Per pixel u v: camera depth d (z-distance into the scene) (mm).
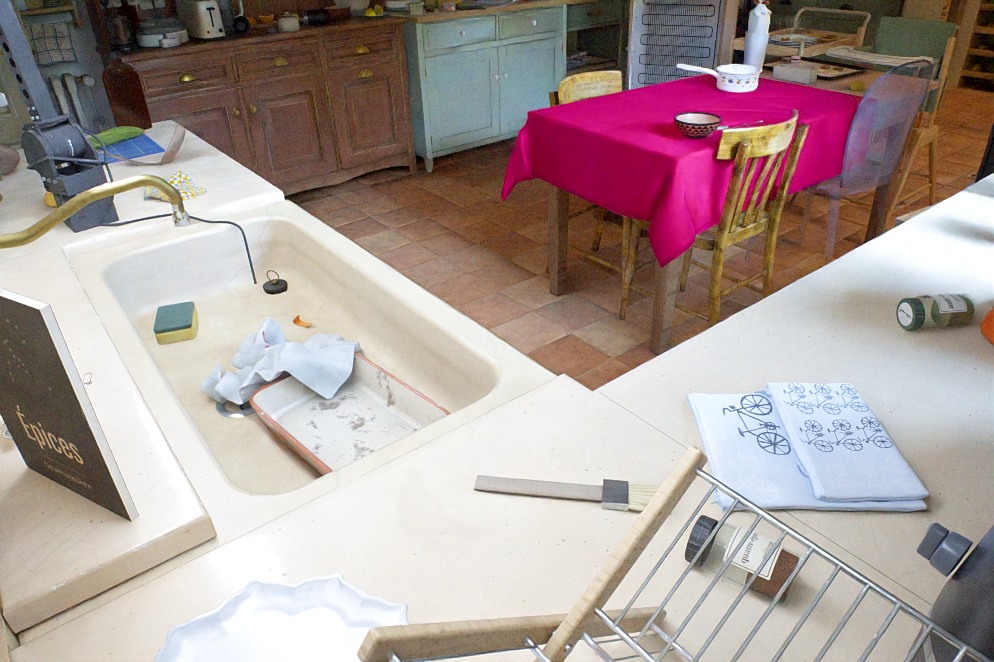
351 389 1086
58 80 3261
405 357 1128
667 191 2069
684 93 2716
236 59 3400
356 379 1099
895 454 683
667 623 553
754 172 2270
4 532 640
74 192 1274
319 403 1057
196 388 1109
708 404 777
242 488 909
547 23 4380
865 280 1037
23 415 651
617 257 3188
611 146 2234
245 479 925
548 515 657
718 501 654
